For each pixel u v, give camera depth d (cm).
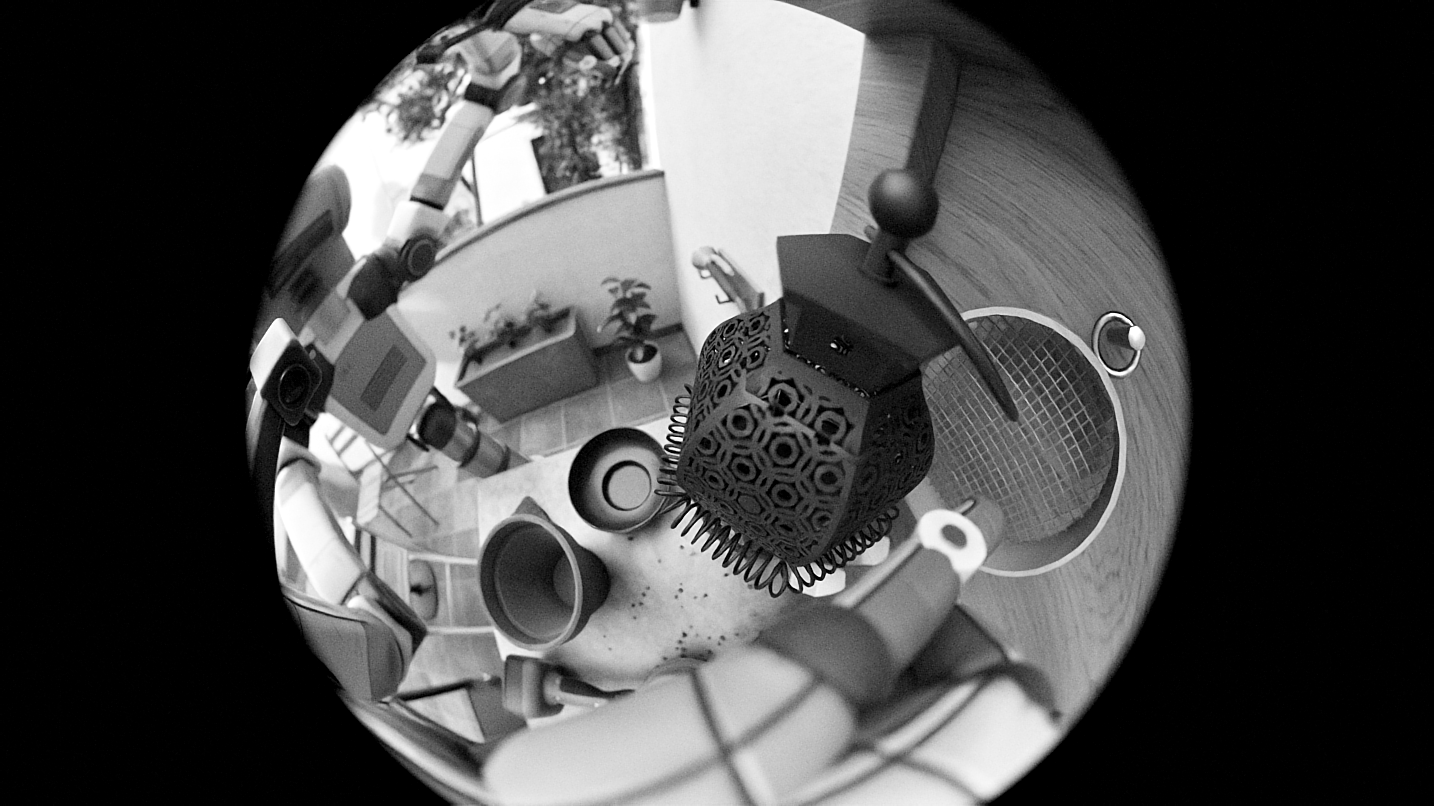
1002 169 5.1
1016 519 11.2
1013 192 5.4
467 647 62.1
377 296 14.9
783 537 8.4
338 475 58.4
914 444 7.1
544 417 137.7
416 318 75.1
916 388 6.6
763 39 12.1
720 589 26.4
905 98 5.7
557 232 89.2
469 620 71.4
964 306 13.0
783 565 11.8
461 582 81.9
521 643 13.0
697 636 23.2
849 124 15.3
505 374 109.4
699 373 11.0
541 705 12.1
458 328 96.2
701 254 59.3
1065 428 7.1
